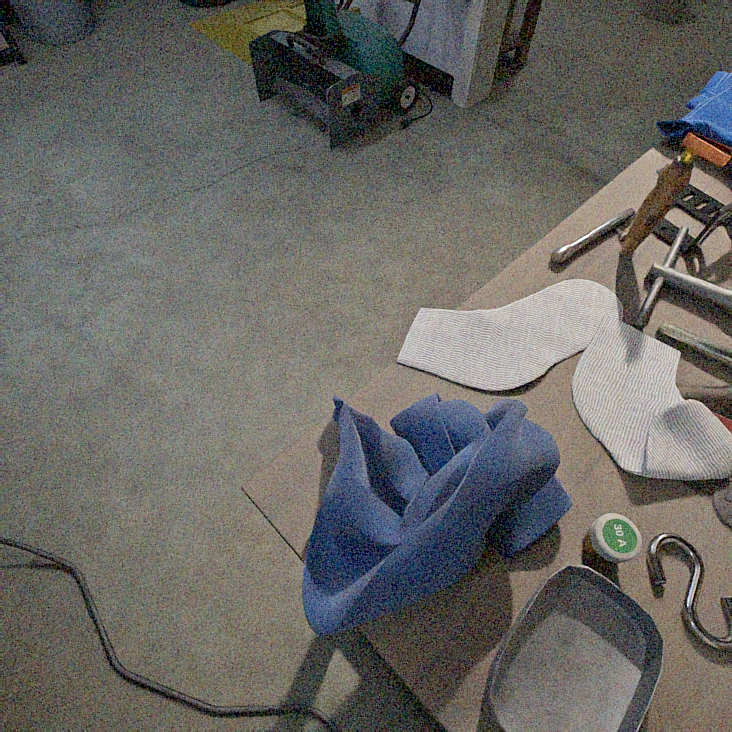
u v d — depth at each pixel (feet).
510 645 1.008
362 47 5.890
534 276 1.582
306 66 6.423
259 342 4.552
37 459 3.887
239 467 3.886
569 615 1.041
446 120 6.635
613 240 1.684
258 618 3.309
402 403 1.316
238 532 3.613
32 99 6.694
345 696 3.083
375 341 4.587
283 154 6.137
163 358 4.432
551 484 1.123
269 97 6.772
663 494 1.195
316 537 1.102
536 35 8.069
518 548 1.089
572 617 1.039
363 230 5.410
